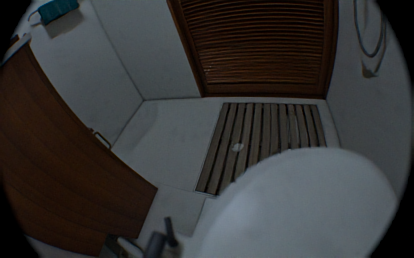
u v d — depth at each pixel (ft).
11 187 0.397
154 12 2.275
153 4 2.143
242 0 1.931
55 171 0.879
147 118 3.741
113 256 1.346
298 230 0.392
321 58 2.135
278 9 1.819
